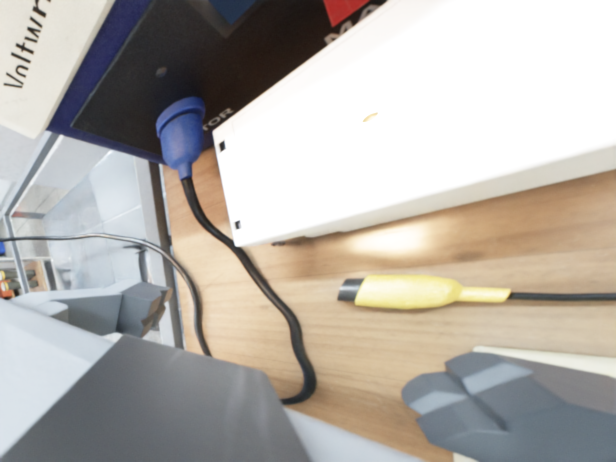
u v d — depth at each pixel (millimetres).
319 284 201
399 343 174
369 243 172
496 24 77
